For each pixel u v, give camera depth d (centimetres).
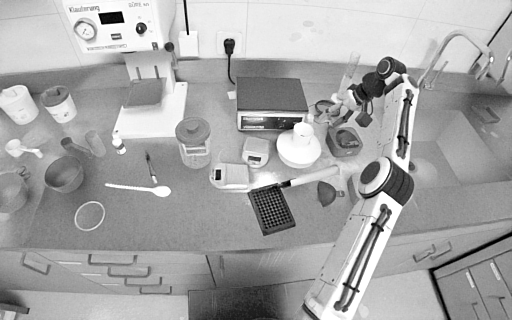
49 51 79.7
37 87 88.7
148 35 54.4
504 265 91.0
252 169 74.3
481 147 88.1
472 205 69.7
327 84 100.2
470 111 98.0
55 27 73.5
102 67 86.0
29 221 60.3
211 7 75.3
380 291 136.1
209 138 80.4
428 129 106.5
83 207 64.1
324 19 80.3
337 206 68.4
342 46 88.8
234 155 77.0
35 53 79.4
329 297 29.4
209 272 83.9
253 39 85.4
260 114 76.3
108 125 82.0
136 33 53.6
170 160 74.8
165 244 60.1
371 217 32.0
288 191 70.6
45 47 78.3
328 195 69.3
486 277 99.0
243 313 59.2
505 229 86.0
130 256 67.1
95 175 70.3
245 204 67.8
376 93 52.0
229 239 61.9
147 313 124.7
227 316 58.5
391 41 87.1
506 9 75.7
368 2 75.5
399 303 131.7
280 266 83.4
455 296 115.6
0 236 57.1
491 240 98.7
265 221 63.7
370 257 30.7
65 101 77.6
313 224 65.1
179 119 81.6
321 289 31.7
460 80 100.1
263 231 62.6
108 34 52.9
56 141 77.0
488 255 98.9
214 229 63.2
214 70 92.5
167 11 58.7
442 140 109.0
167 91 87.1
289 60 91.1
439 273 128.2
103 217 62.9
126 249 58.5
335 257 33.4
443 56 92.2
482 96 106.0
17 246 56.1
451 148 103.7
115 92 92.2
